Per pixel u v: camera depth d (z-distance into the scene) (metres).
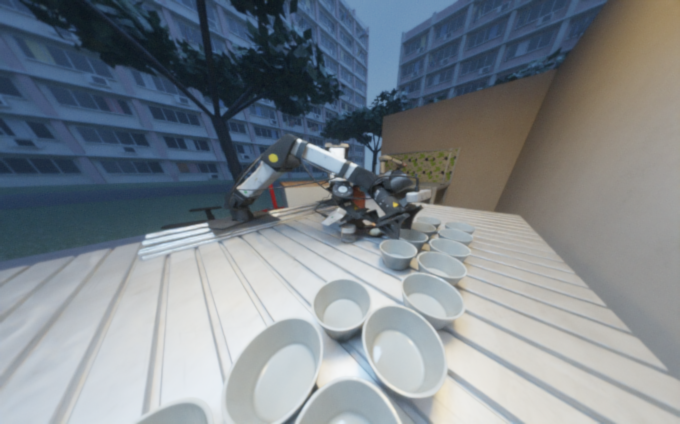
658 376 0.149
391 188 0.383
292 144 0.362
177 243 0.380
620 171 0.490
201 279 0.290
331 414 0.118
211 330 0.193
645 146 0.440
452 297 0.206
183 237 0.430
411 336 0.176
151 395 0.143
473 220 0.630
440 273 0.293
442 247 0.363
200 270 0.324
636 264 0.360
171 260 0.346
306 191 1.658
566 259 0.582
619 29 0.796
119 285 0.270
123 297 0.244
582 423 0.121
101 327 0.200
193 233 0.444
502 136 2.271
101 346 0.175
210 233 0.442
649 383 0.144
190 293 0.252
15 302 0.235
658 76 0.479
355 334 0.178
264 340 0.154
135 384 0.144
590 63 0.988
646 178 0.406
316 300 0.195
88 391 0.139
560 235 0.666
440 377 0.119
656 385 0.143
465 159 2.649
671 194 0.343
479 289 0.259
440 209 0.812
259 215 0.584
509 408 0.129
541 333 0.189
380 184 0.395
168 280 0.283
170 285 0.269
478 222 0.603
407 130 3.123
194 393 0.138
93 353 0.176
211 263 0.334
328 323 0.196
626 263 0.381
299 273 0.301
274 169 0.404
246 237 0.467
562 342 0.179
